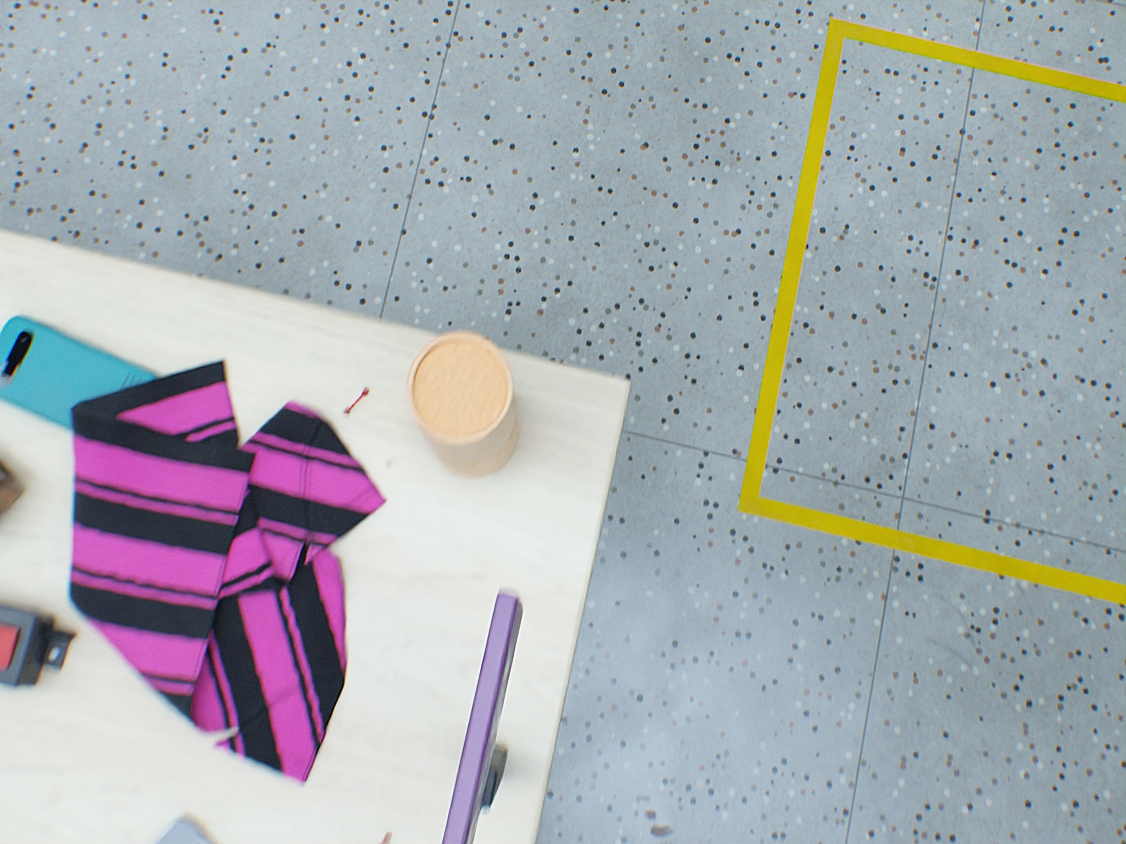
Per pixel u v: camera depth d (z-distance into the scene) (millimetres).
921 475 1960
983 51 2093
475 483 985
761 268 2015
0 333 998
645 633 1906
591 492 986
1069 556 1942
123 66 2054
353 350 1002
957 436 1972
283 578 959
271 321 1005
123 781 938
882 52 2088
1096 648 1917
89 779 938
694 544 1932
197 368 986
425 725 950
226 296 1008
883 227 2032
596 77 2069
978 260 2026
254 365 998
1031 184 2052
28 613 920
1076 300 2017
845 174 2048
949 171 2053
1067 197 2049
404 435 990
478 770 617
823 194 2040
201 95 2047
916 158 2055
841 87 2075
